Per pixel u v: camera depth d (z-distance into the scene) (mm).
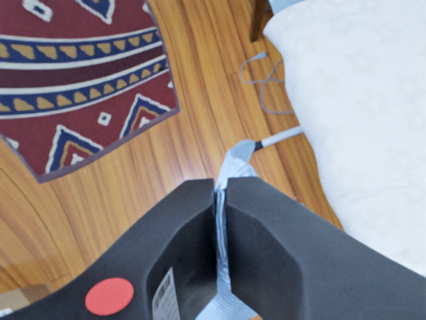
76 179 910
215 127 1092
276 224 74
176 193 81
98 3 871
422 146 388
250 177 97
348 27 342
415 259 398
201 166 1094
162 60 961
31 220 873
